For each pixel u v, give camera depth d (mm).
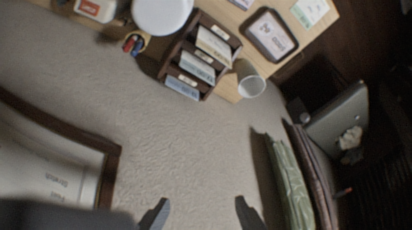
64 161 180
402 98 1195
